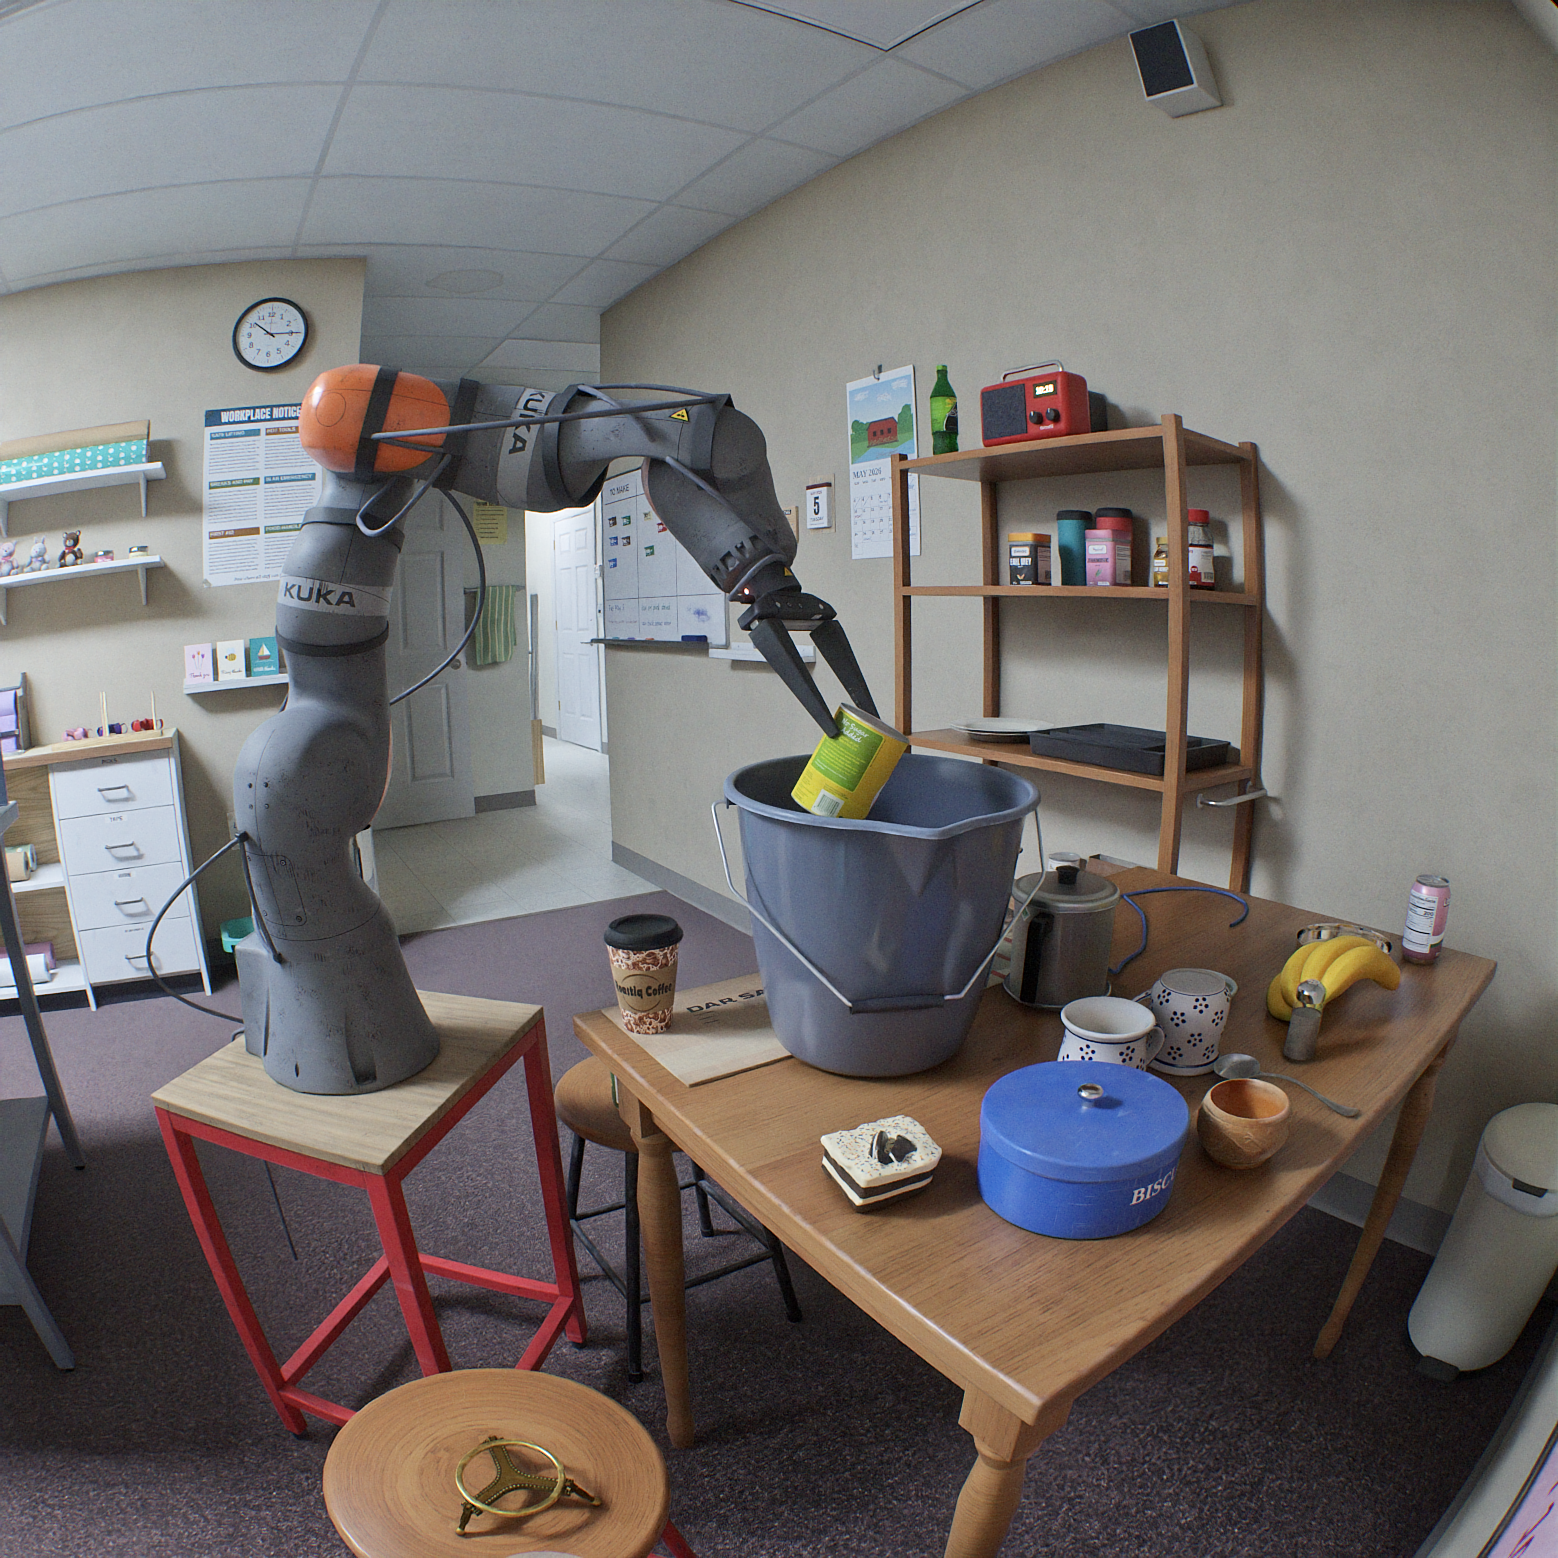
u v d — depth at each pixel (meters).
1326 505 1.462
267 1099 0.973
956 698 2.447
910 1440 1.155
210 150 1.804
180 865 2.726
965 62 1.772
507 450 0.907
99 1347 1.132
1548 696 1.108
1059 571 2.085
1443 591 1.275
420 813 5.372
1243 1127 0.647
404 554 5.084
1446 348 1.139
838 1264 0.624
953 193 2.118
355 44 1.488
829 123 2.198
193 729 2.962
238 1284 1.014
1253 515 1.585
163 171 1.822
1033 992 0.984
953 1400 1.236
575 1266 1.369
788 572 0.939
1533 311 0.936
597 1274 1.602
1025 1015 1.013
